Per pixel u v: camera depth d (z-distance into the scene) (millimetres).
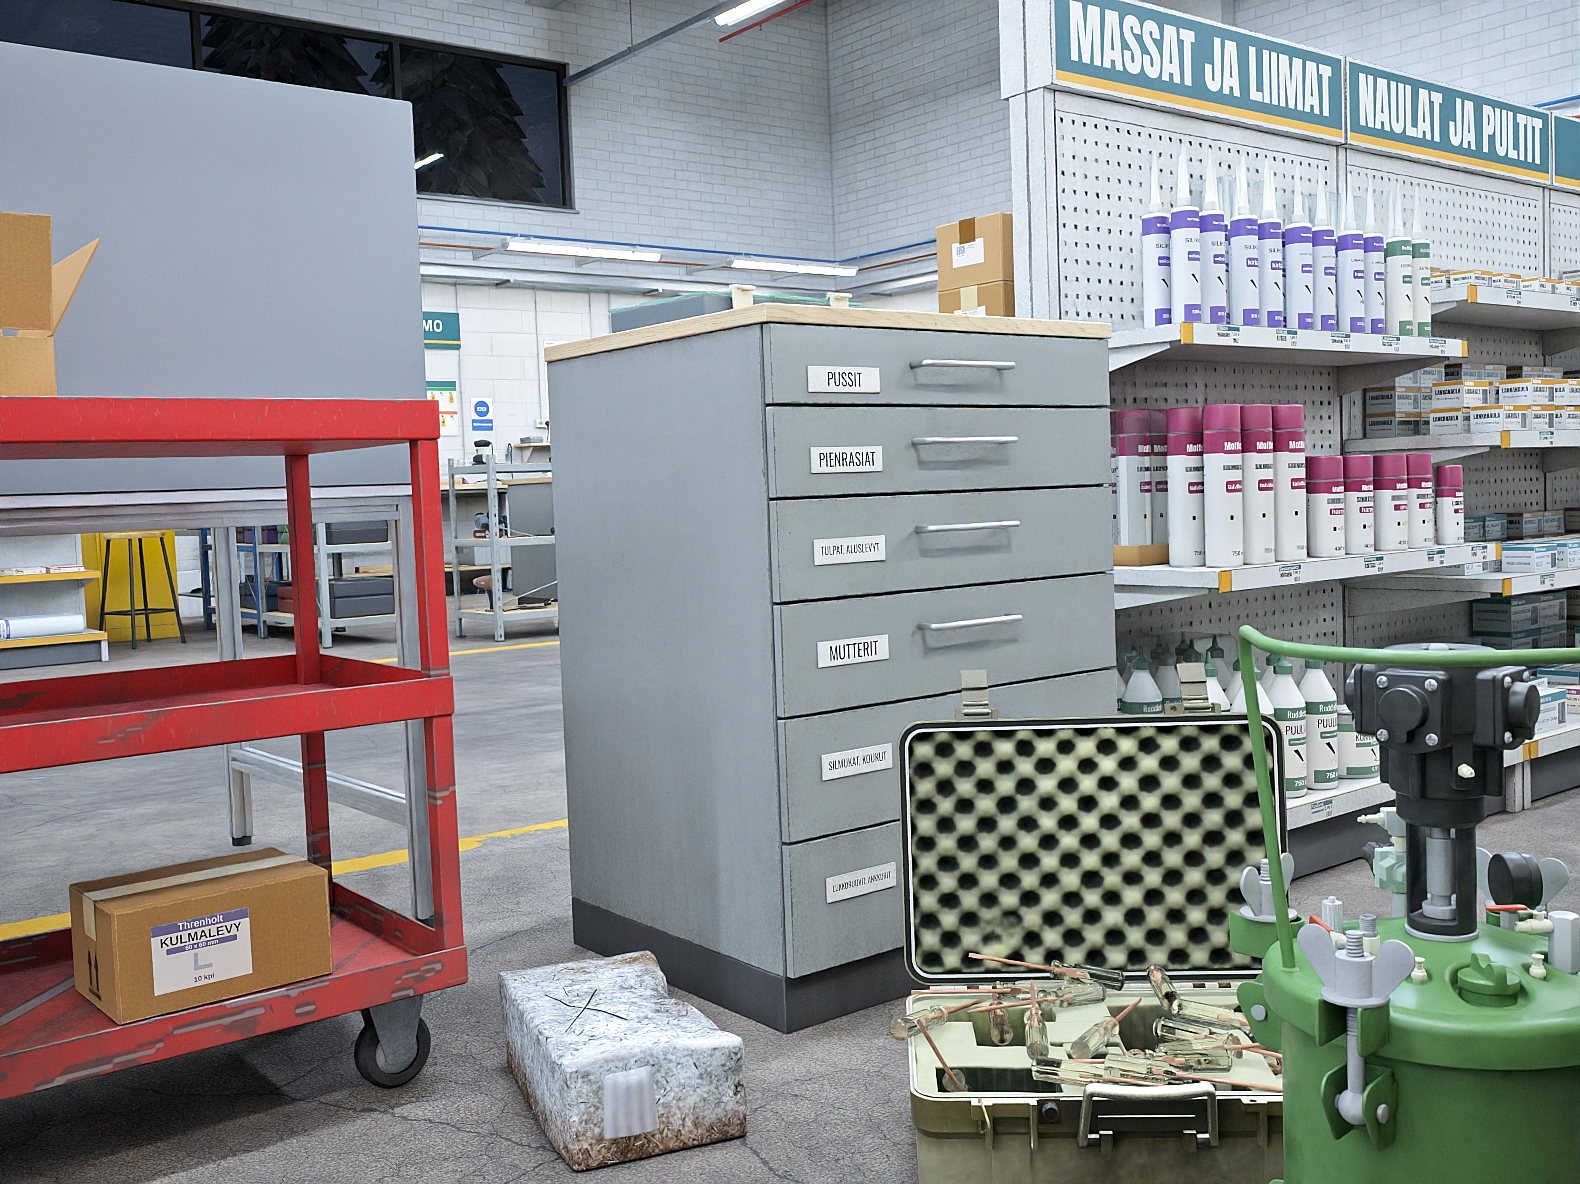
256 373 2400
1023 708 2308
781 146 14649
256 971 1892
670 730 2235
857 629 2095
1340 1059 1108
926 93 13914
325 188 2465
